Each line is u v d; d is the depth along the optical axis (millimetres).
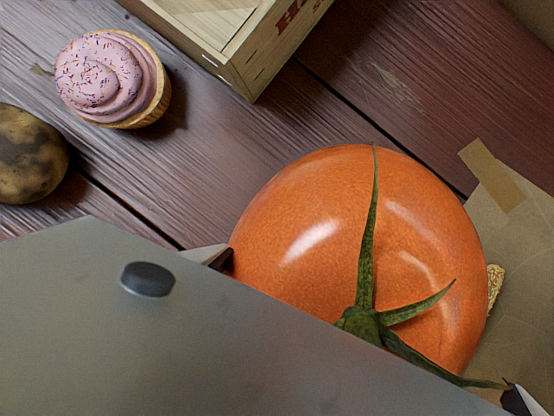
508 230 382
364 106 383
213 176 374
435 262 133
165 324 60
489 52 390
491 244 381
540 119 389
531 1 362
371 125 383
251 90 354
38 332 50
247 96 354
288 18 321
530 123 389
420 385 75
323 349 72
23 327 50
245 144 377
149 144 374
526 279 381
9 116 328
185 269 76
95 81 319
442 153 384
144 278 64
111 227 79
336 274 128
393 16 389
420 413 68
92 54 323
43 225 367
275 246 130
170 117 376
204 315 66
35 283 57
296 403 57
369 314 131
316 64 383
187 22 280
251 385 57
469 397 79
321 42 385
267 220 135
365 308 132
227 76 318
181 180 373
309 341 72
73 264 64
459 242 140
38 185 332
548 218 384
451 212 143
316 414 57
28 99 372
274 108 380
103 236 75
